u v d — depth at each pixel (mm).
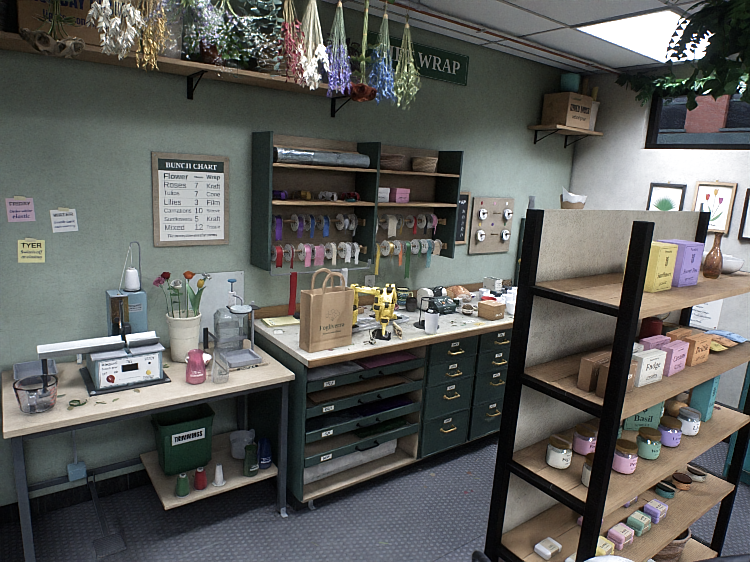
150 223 2609
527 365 1754
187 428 2586
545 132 4294
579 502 1541
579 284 1687
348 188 3249
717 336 2122
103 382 2202
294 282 2907
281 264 2883
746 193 3515
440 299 3458
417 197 3598
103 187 2449
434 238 3729
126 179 2501
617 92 4218
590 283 1716
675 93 3819
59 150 2311
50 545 2368
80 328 2515
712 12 1879
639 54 3570
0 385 2361
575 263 1800
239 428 3092
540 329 1756
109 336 2416
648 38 3186
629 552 1819
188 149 2644
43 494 2566
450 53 3507
